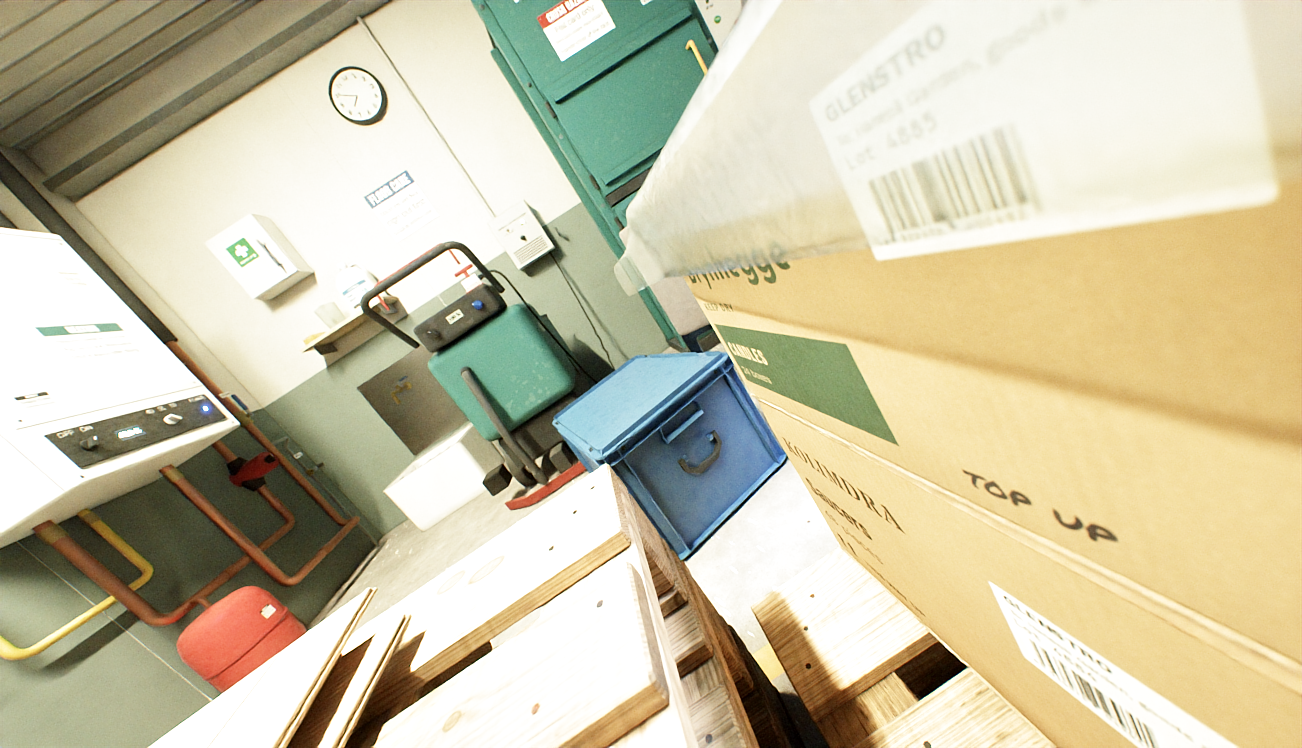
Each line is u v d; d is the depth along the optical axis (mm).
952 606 314
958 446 200
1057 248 112
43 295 1399
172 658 1502
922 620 413
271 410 2495
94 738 1250
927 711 359
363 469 2635
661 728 206
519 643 290
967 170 121
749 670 477
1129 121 87
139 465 1383
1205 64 74
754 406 976
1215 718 153
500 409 1652
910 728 355
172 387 1603
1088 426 134
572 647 257
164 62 2118
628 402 1055
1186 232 89
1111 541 154
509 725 232
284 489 2292
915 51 115
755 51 167
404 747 265
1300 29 65
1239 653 132
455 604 394
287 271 2244
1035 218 112
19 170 2029
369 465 2636
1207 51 73
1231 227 83
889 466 280
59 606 1339
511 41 1833
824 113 154
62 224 1906
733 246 290
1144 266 98
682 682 376
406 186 2371
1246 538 114
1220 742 157
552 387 1664
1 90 1834
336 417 2554
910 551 325
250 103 2200
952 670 488
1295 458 95
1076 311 117
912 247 154
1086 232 104
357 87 2236
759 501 935
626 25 1884
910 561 338
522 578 366
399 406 2590
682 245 388
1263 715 134
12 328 1274
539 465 2119
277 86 2202
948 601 315
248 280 2226
